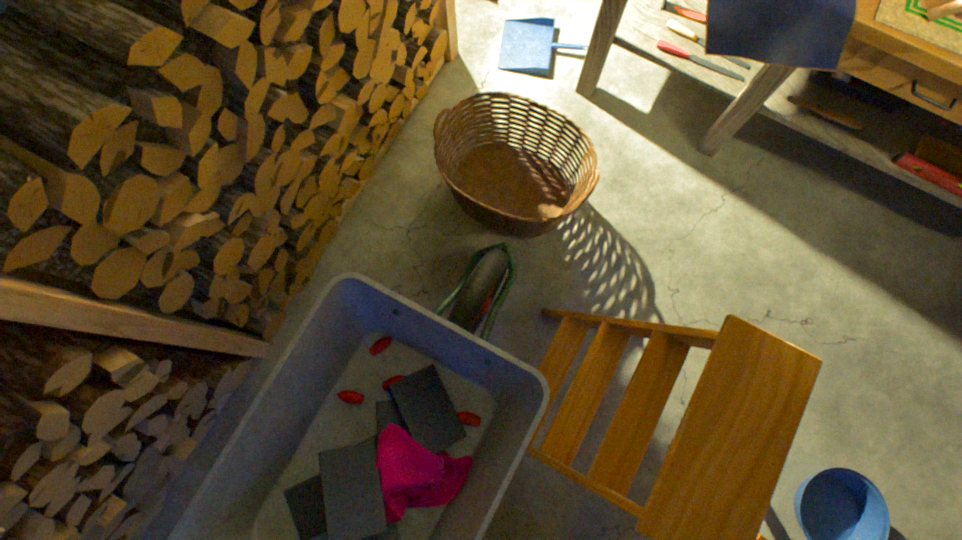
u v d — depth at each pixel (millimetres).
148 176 1035
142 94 917
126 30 863
